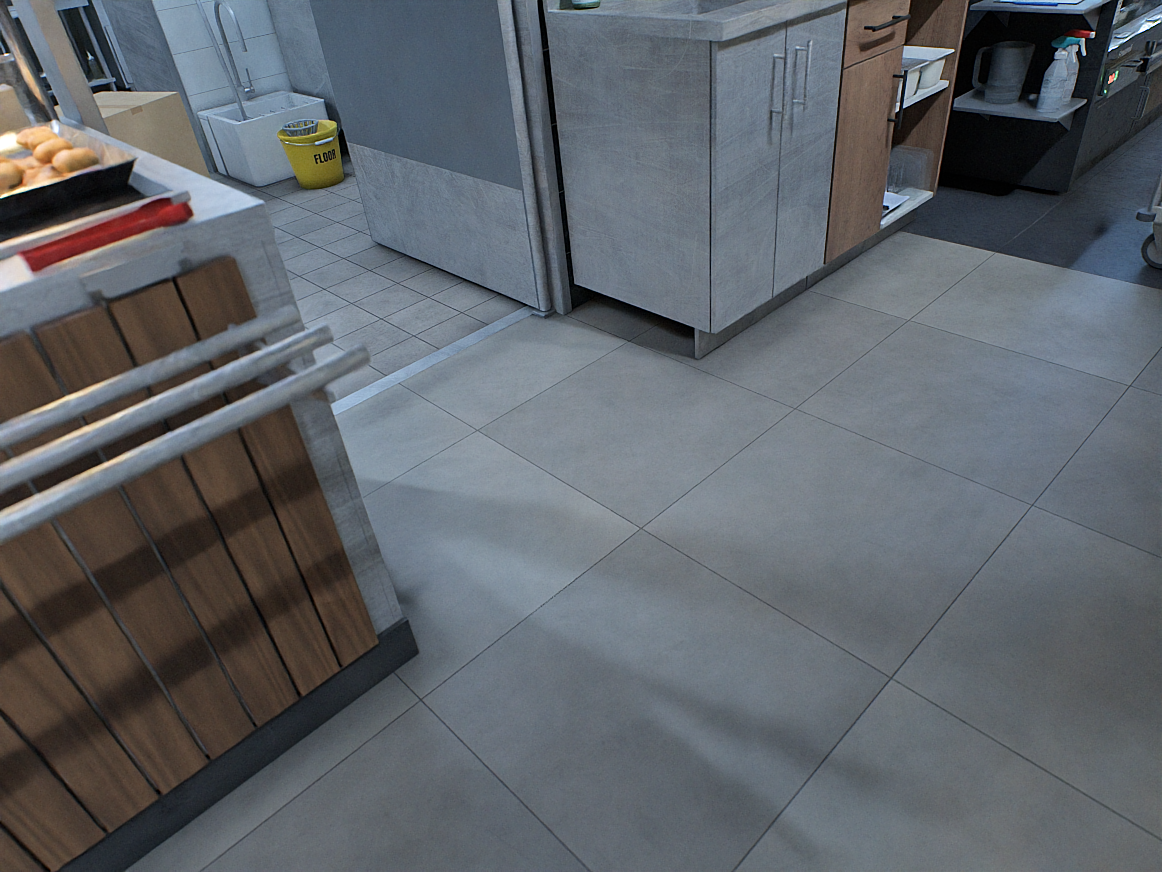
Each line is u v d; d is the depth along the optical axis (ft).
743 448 6.483
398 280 9.821
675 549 5.623
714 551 5.572
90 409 2.864
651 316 8.458
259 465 3.744
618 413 7.052
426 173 9.050
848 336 7.754
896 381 7.056
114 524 3.367
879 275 8.738
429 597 5.468
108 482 2.451
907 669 4.654
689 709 4.573
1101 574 5.090
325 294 9.685
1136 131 11.499
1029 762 4.134
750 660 4.806
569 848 3.994
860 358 7.414
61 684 3.466
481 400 7.432
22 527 2.327
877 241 9.390
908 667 4.664
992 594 5.041
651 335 8.128
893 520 5.656
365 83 9.093
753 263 7.351
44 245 3.010
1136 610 4.841
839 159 7.728
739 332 8.000
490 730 4.582
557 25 6.939
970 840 3.847
